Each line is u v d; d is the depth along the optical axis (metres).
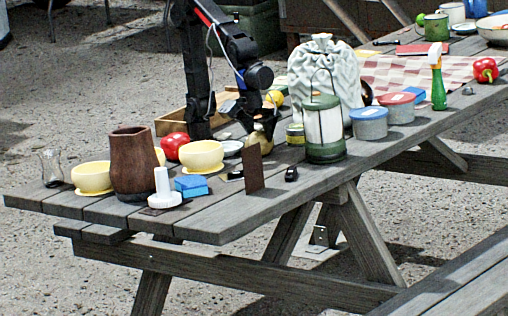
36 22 10.184
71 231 4.644
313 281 4.142
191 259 4.425
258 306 5.016
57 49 9.277
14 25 10.168
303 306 4.978
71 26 9.919
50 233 5.969
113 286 5.342
